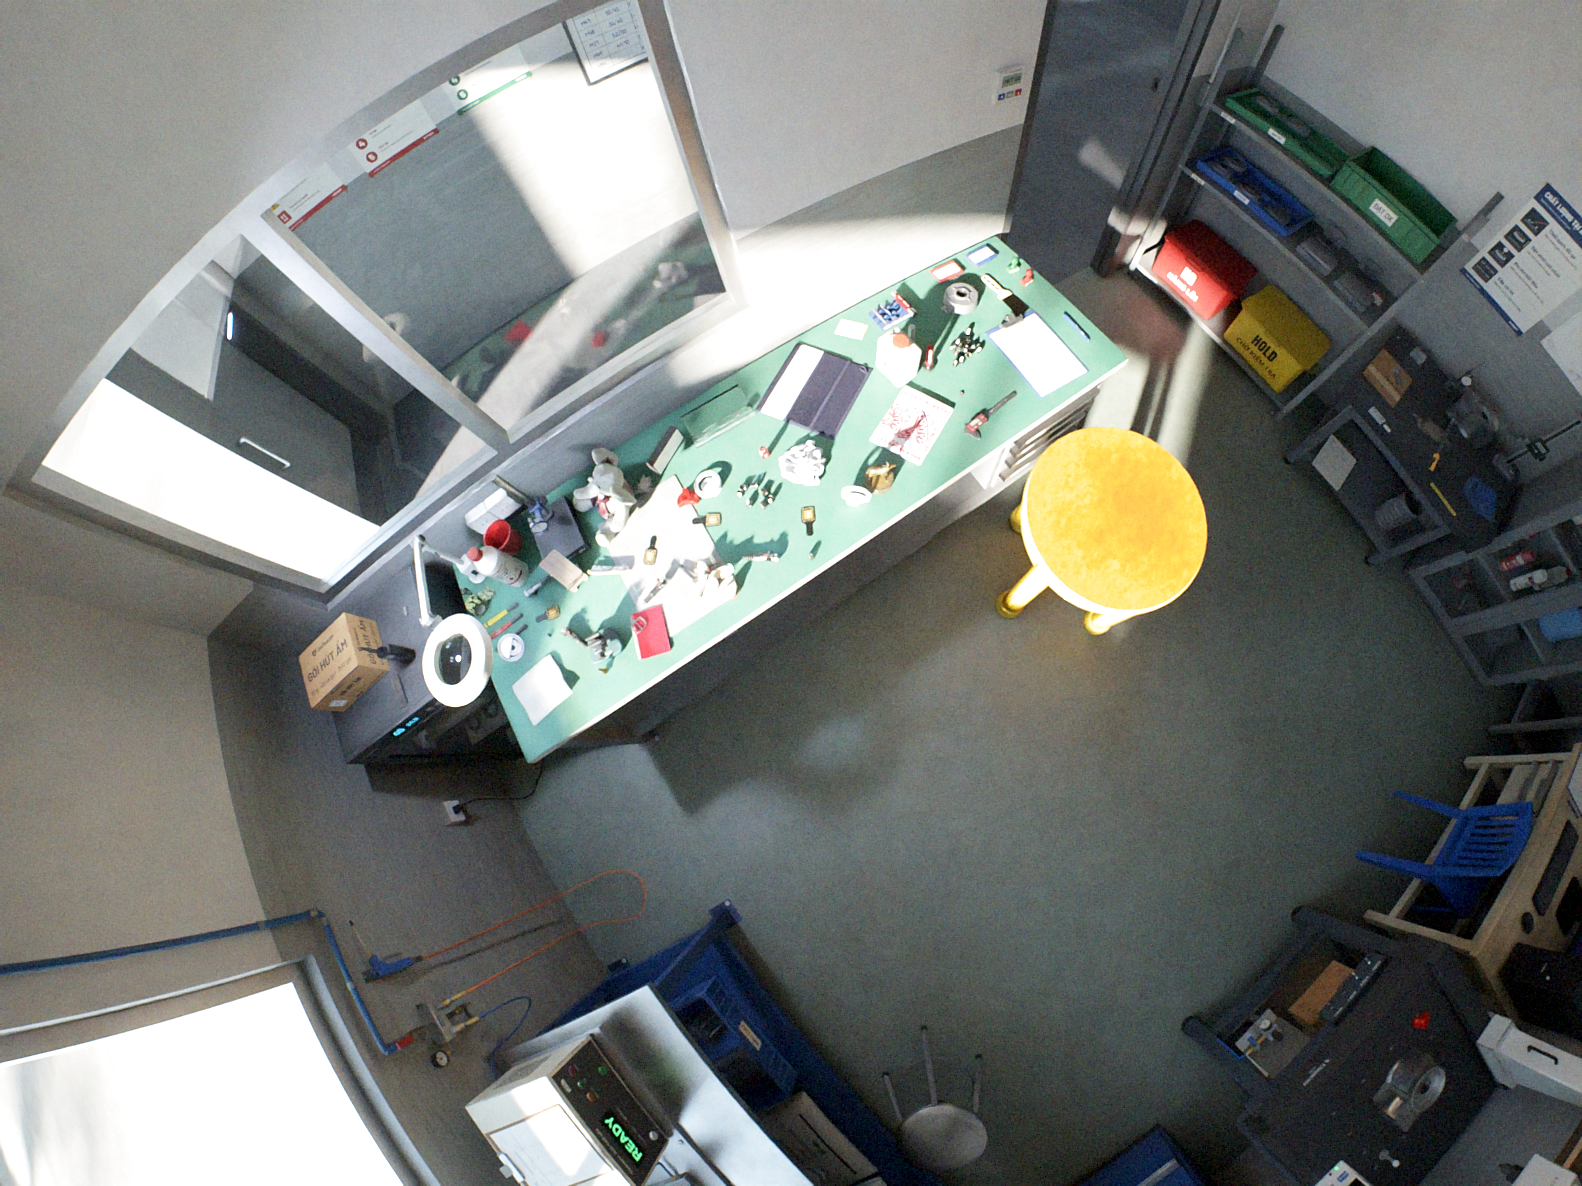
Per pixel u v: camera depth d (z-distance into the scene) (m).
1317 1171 0.791
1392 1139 0.784
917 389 1.785
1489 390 1.797
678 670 2.084
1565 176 1.042
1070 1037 1.675
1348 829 1.928
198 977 0.445
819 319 1.896
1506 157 1.219
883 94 1.240
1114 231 2.777
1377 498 2.349
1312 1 1.494
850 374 1.804
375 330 0.904
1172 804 2.041
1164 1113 1.485
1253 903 1.845
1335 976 1.453
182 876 0.551
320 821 1.051
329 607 1.302
